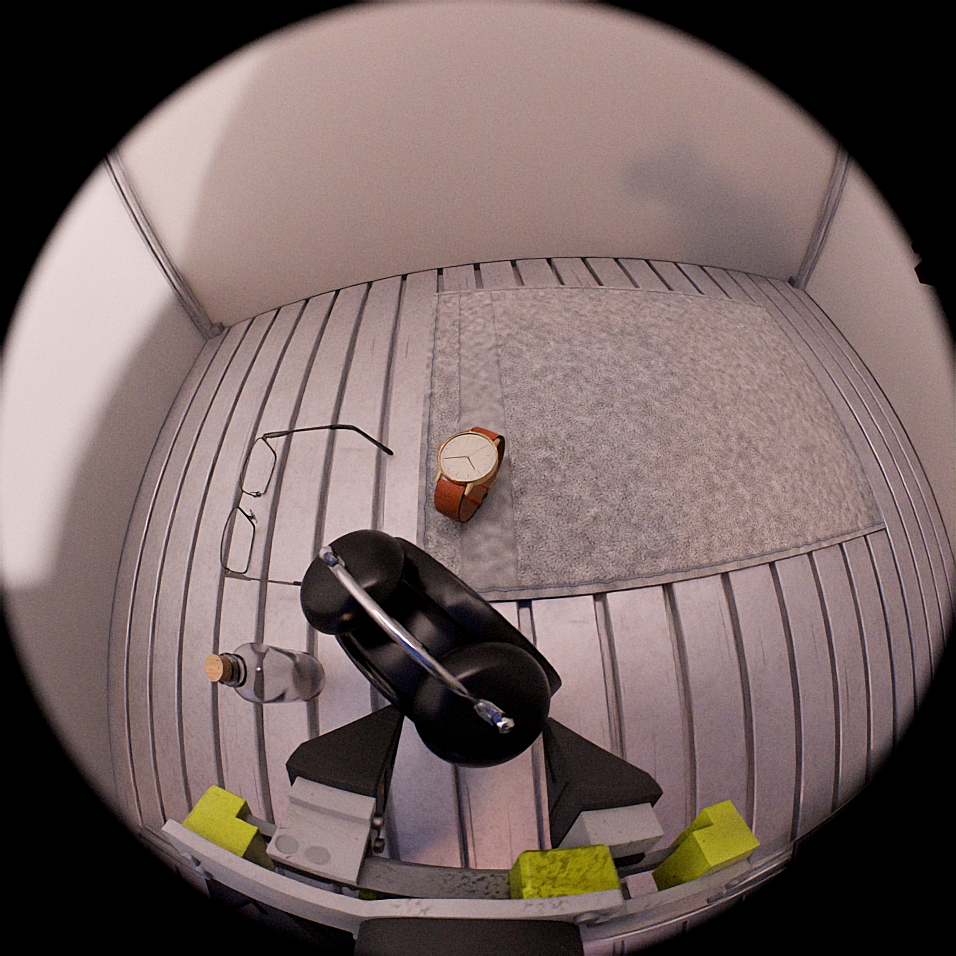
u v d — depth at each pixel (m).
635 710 0.196
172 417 0.392
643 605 0.231
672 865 0.051
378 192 0.351
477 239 0.432
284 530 0.287
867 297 0.277
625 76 0.200
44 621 0.145
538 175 0.346
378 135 0.279
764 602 0.215
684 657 0.210
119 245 0.235
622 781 0.078
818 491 0.246
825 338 0.359
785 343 0.346
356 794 0.067
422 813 0.172
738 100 0.180
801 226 0.328
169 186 0.237
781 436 0.279
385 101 0.238
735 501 0.254
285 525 0.289
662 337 0.354
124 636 0.239
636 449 0.288
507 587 0.245
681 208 0.366
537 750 0.200
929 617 0.146
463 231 0.419
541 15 0.135
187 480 0.329
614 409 0.310
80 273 0.183
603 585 0.238
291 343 0.421
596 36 0.153
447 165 0.329
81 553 0.223
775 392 0.306
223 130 0.204
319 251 0.413
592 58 0.185
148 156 0.178
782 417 0.290
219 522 0.297
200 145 0.208
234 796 0.059
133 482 0.326
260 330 0.456
